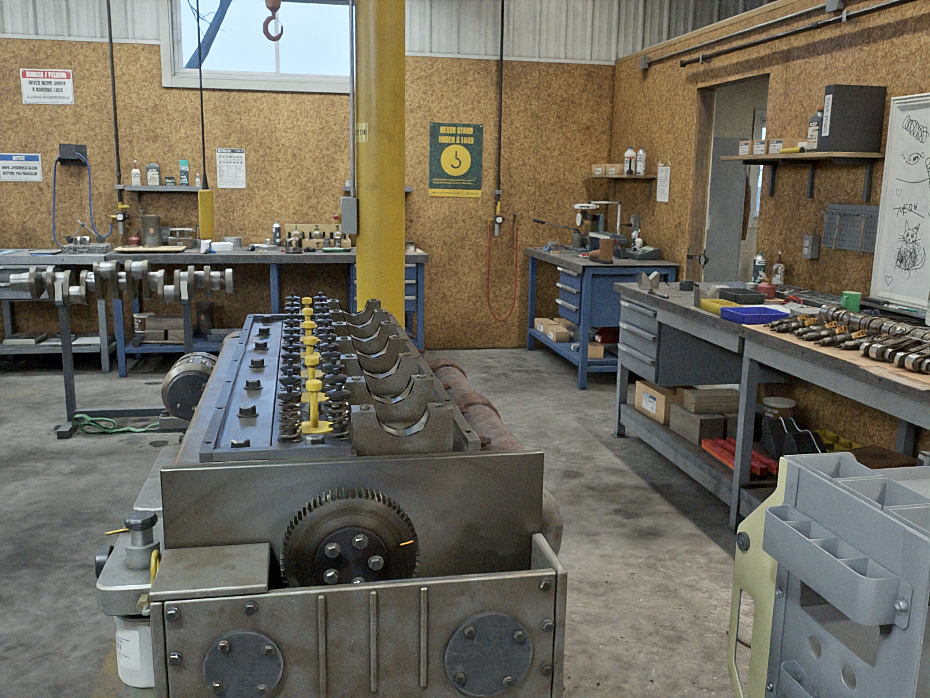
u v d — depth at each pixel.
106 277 4.735
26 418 5.098
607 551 3.408
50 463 4.319
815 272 4.434
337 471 1.075
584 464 4.449
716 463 3.895
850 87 3.820
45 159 6.437
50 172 6.461
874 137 3.892
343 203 3.706
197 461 1.145
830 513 1.265
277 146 6.749
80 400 5.522
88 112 6.431
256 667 0.970
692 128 5.774
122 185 6.518
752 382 3.486
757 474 3.703
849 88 3.820
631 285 4.718
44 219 6.517
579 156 7.247
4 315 6.520
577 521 3.703
